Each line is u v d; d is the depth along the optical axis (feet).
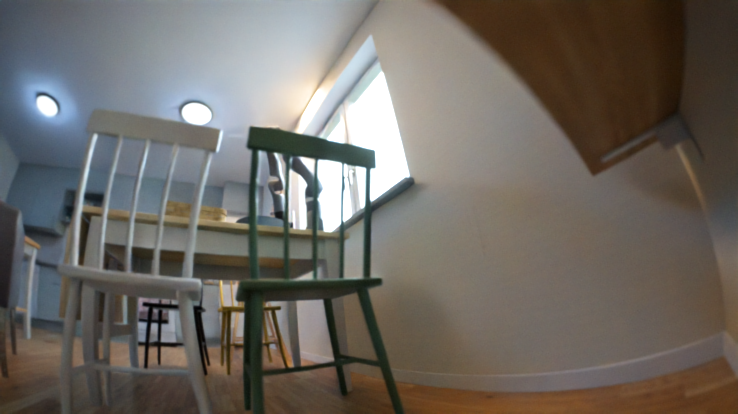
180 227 2.836
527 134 2.339
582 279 1.757
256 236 2.025
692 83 0.481
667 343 0.963
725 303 0.565
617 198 1.554
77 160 7.407
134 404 1.777
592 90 0.762
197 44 5.340
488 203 2.710
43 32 2.116
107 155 8.004
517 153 2.438
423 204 3.564
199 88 6.801
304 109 8.806
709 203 0.733
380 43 4.984
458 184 3.088
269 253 3.438
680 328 0.897
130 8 3.429
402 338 3.576
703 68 0.336
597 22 0.465
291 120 9.221
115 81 5.185
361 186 6.120
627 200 1.474
